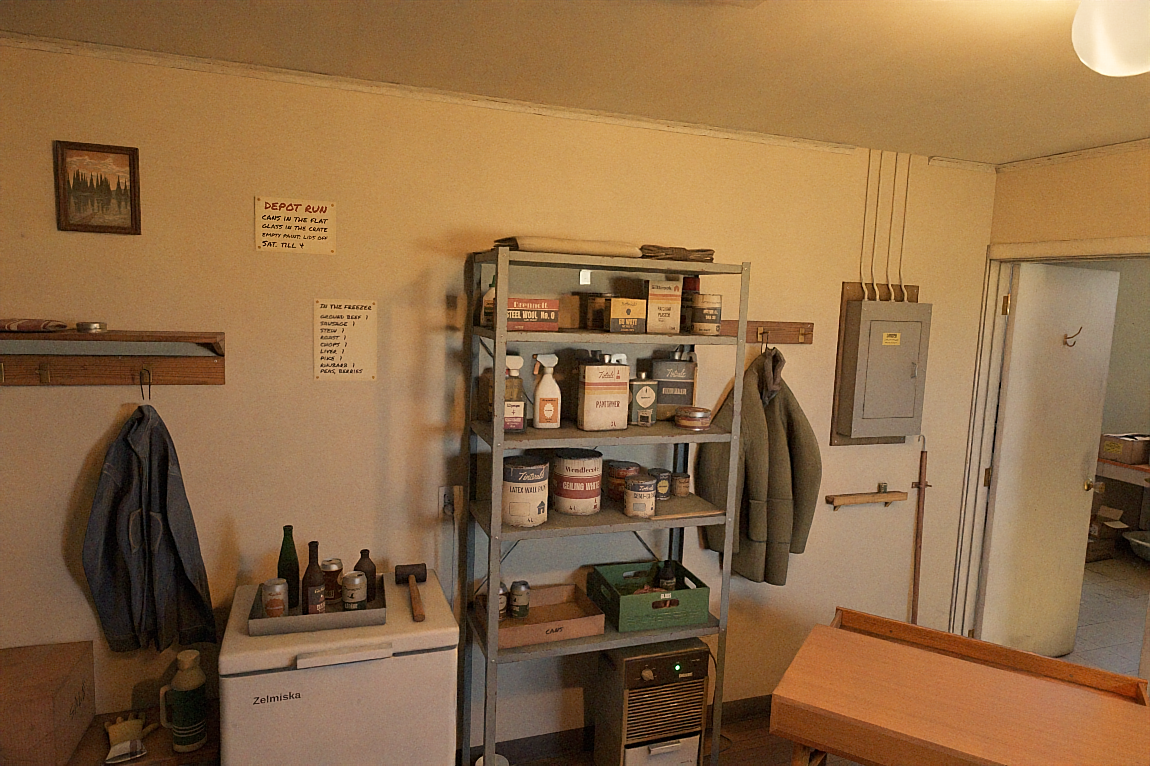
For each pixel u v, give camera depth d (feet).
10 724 6.223
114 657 7.492
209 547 7.676
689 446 9.517
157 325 7.265
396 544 8.352
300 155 7.523
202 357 7.378
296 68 7.293
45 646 7.156
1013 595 11.780
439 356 8.262
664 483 8.812
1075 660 12.554
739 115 8.431
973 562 11.397
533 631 7.784
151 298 7.219
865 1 5.154
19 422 6.967
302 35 6.322
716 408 9.588
